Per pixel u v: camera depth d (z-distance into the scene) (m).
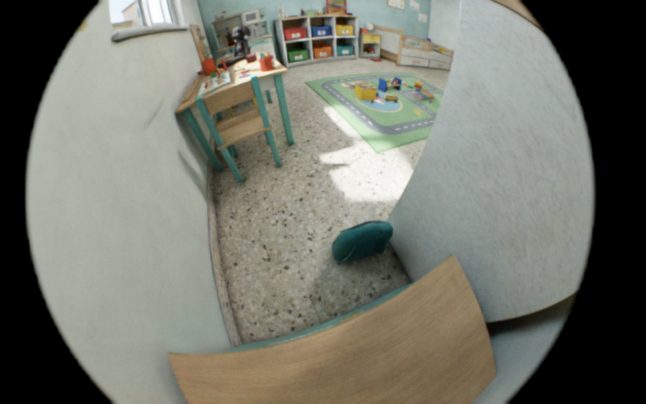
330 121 1.252
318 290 0.645
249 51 0.951
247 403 0.143
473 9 0.071
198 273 0.524
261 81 0.746
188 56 0.881
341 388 0.164
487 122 0.185
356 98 1.444
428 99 1.459
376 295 0.607
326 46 2.198
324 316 0.583
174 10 0.576
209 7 1.178
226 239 0.797
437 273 0.254
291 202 0.886
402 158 0.995
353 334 0.221
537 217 0.113
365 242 0.518
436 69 2.308
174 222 0.495
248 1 1.336
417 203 0.474
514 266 0.164
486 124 0.189
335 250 0.603
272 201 0.899
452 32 1.683
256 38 1.690
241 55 0.983
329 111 1.337
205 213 0.777
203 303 0.464
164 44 0.494
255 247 0.767
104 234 0.185
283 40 1.779
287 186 0.944
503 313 0.167
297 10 1.674
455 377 0.119
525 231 0.142
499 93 0.134
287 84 1.767
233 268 0.715
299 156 1.064
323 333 0.227
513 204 0.170
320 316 0.585
